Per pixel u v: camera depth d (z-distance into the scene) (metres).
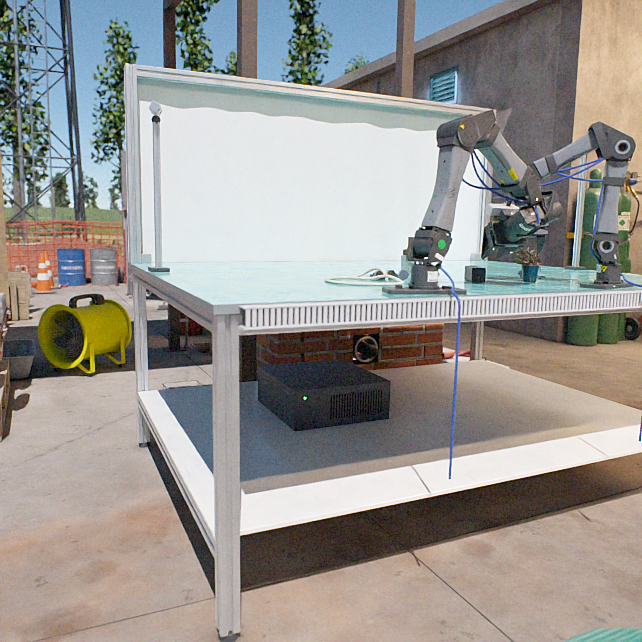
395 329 3.078
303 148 2.522
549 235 4.829
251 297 1.250
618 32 4.610
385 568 1.559
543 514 1.871
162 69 2.199
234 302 1.164
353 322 1.222
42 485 2.006
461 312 1.335
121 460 2.238
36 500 1.896
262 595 1.433
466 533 1.750
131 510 1.847
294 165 2.517
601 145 1.577
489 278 1.867
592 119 4.625
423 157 2.778
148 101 2.238
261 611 1.373
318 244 2.620
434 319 1.306
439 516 1.849
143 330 2.302
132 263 2.254
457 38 5.612
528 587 1.482
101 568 1.529
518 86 5.045
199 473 1.574
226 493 1.207
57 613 1.345
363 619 1.351
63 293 7.487
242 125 2.402
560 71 4.633
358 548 1.655
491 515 1.860
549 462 1.691
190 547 1.642
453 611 1.384
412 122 2.725
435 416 2.093
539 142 4.871
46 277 7.458
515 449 1.789
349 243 2.687
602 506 1.930
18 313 5.371
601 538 1.726
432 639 1.287
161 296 1.712
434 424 2.007
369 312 1.236
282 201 2.523
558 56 4.642
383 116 2.662
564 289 1.559
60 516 1.797
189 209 2.370
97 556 1.585
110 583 1.466
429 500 1.958
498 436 1.900
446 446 1.805
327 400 1.945
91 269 8.584
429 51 6.050
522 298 1.409
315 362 2.295
